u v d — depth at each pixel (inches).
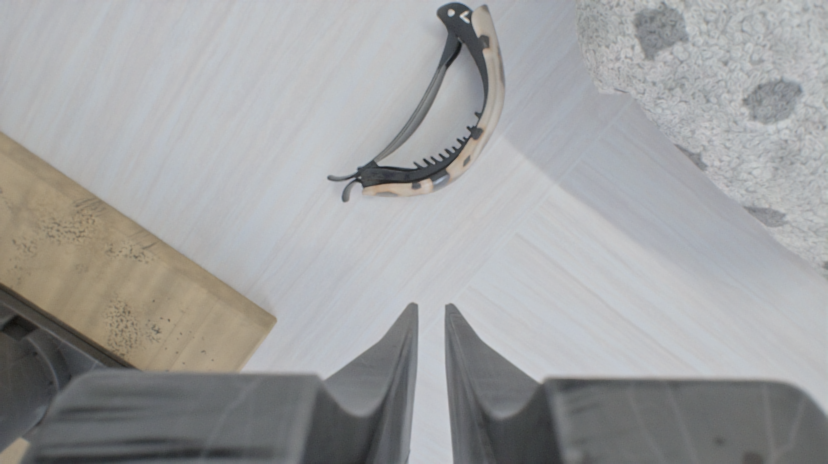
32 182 8.73
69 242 9.06
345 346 10.23
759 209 5.45
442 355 10.19
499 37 8.20
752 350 9.79
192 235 9.61
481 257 9.45
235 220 9.47
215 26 8.37
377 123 8.75
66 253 9.14
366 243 9.48
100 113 8.94
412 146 8.85
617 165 8.77
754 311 9.52
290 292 9.90
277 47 8.43
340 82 8.56
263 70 8.56
